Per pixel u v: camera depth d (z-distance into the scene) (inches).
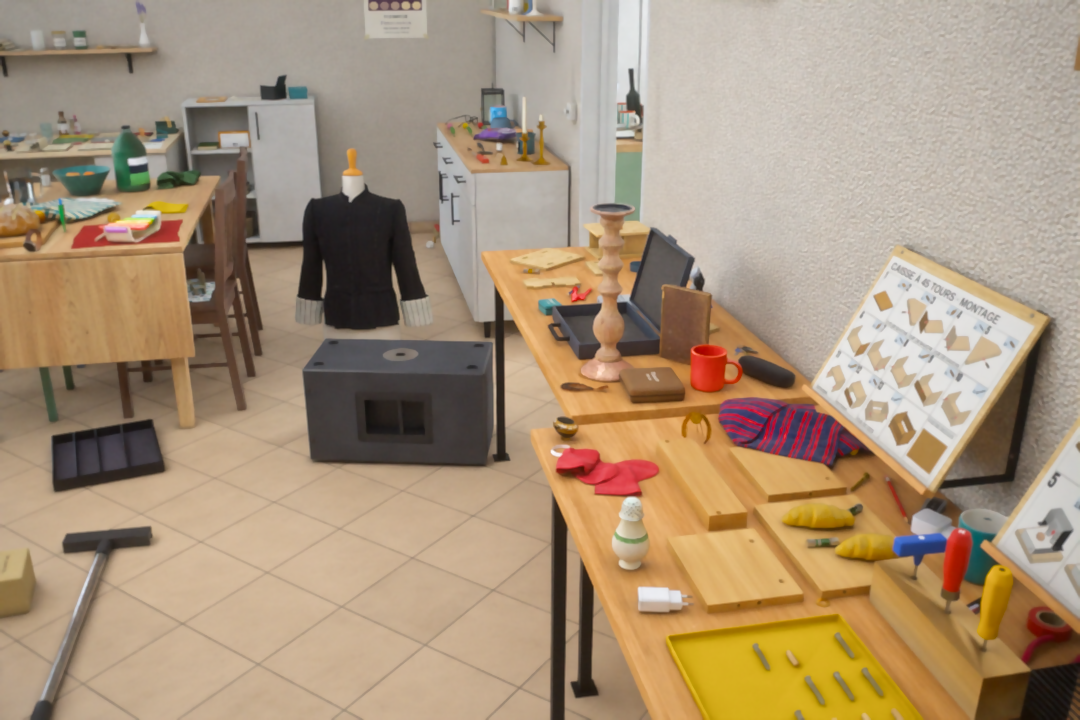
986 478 63.79
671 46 123.45
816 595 60.01
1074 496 52.35
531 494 134.70
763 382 91.62
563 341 101.78
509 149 200.05
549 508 131.16
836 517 65.53
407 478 138.90
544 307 109.28
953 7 66.55
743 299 106.48
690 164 119.77
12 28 235.06
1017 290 62.24
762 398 83.63
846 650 54.56
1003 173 62.76
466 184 187.03
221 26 244.11
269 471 140.70
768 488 71.40
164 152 224.03
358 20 249.88
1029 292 61.13
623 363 92.98
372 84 256.12
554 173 182.24
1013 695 49.50
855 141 80.80
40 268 138.58
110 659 101.58
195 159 250.03
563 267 127.61
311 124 244.19
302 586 114.16
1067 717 49.09
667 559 63.76
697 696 50.73
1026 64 59.83
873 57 77.10
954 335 65.34
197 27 243.11
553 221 185.48
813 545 63.81
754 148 100.82
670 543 64.46
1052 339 59.36
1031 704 48.21
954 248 68.52
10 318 139.96
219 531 125.40
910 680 52.65
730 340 102.17
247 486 136.53
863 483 73.33
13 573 107.80
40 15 235.27
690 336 94.58
